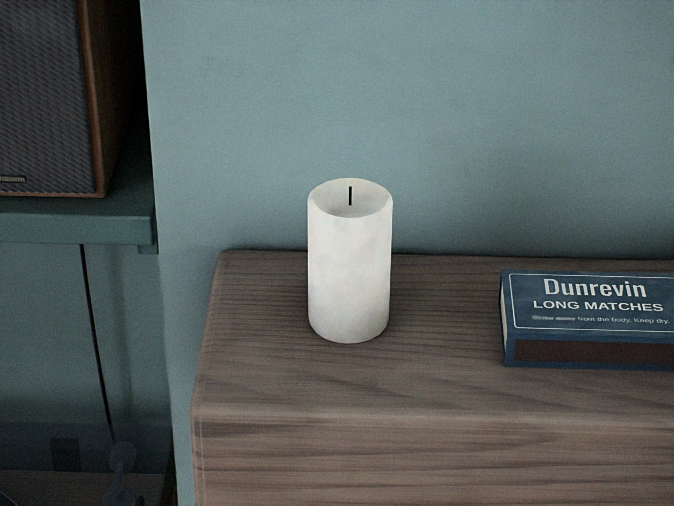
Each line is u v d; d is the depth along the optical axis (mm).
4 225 1150
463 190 942
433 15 873
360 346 880
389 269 874
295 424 833
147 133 1249
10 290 1503
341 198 858
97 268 1483
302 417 832
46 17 1065
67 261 1479
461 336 889
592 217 951
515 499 860
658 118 907
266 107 913
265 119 918
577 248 965
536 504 862
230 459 850
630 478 847
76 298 1505
